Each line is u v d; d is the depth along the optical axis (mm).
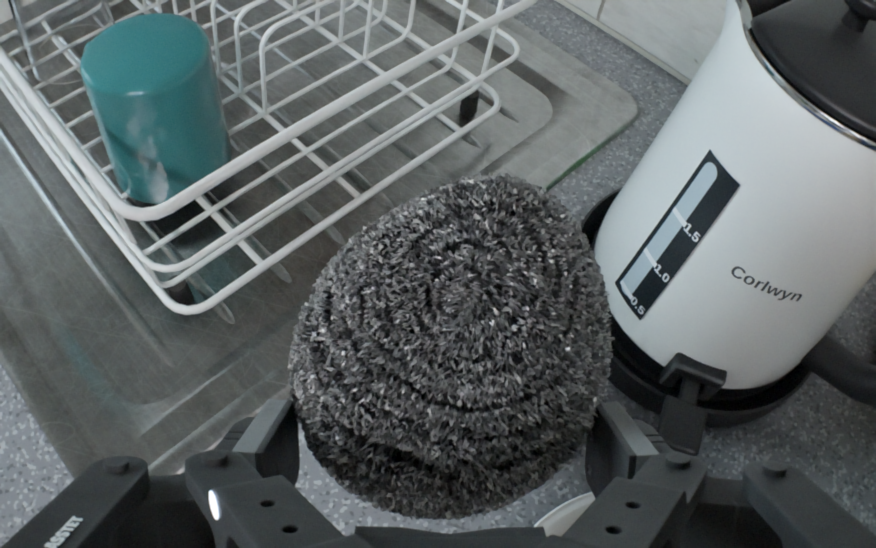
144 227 437
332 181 475
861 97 234
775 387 388
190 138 387
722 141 285
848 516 99
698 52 550
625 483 107
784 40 251
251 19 576
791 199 267
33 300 391
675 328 350
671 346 359
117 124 362
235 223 444
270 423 149
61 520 98
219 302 408
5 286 394
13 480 329
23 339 375
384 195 469
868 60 246
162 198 413
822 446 385
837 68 242
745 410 371
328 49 559
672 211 324
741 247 297
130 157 384
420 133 510
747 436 386
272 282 424
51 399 355
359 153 389
